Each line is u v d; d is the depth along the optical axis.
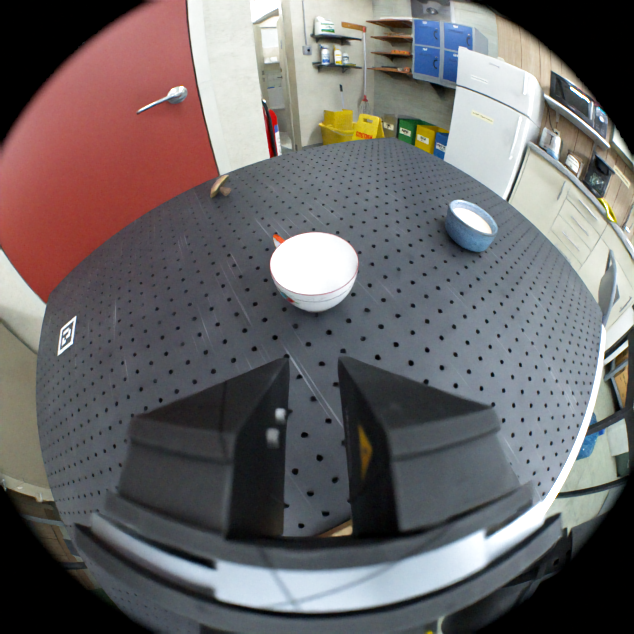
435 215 0.367
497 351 0.228
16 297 0.322
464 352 0.232
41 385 0.208
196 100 0.430
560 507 0.333
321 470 0.182
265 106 0.705
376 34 1.036
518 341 0.231
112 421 0.198
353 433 0.074
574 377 0.184
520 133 0.640
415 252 0.315
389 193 0.404
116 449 0.179
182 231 0.375
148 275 0.322
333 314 0.267
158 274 0.320
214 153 0.620
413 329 0.252
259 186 0.437
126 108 0.301
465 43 0.440
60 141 0.194
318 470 0.182
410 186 0.424
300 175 0.454
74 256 0.506
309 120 1.915
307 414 0.211
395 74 1.427
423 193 0.409
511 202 1.083
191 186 0.669
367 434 0.052
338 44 1.152
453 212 0.293
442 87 1.149
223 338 0.257
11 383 0.245
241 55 0.355
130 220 0.602
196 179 0.660
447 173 0.482
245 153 0.685
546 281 0.285
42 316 0.486
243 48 0.332
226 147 0.628
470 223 0.301
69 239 0.452
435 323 0.254
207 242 0.349
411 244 0.324
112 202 0.507
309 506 0.163
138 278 0.321
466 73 0.603
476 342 0.237
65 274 0.510
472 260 0.308
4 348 0.247
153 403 0.215
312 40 1.048
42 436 0.153
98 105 0.215
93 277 0.343
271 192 0.423
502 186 1.026
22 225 0.235
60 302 0.319
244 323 0.266
